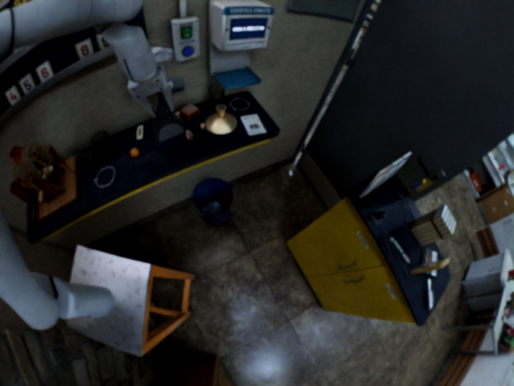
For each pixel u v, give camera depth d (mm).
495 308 993
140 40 258
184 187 1336
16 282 120
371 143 1041
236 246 1501
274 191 1745
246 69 691
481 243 1722
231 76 657
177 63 566
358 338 1283
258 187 1740
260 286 1398
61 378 217
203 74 666
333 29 682
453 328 1168
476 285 1348
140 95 375
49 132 441
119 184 580
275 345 1218
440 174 695
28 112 320
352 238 766
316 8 547
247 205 1655
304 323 1312
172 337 1139
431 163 729
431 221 552
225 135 720
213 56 586
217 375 847
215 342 1176
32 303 150
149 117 706
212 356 1125
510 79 198
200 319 1234
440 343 1243
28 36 66
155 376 936
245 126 752
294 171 1866
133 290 482
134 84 344
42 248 782
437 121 616
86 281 456
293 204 1719
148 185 659
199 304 1279
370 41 706
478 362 665
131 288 483
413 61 576
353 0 528
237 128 743
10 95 215
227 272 1409
